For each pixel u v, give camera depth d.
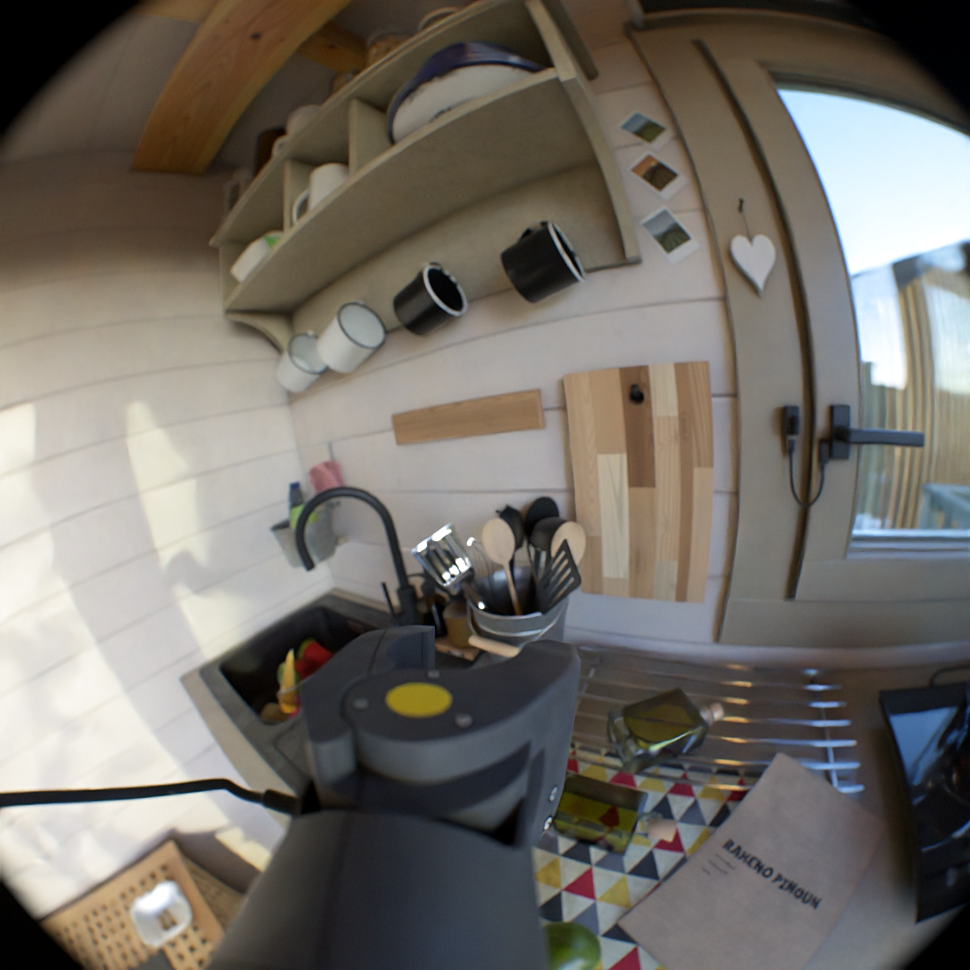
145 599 0.559
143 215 0.398
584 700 0.520
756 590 0.445
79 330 0.360
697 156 0.284
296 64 0.311
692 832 0.258
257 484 0.845
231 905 0.372
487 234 0.483
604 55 0.254
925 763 0.127
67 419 0.379
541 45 0.218
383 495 0.812
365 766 0.070
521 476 0.614
